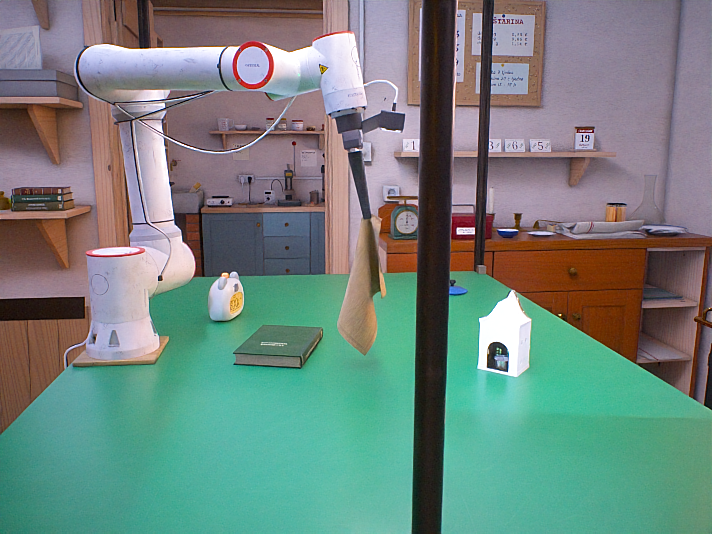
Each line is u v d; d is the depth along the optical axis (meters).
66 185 2.517
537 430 0.936
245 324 1.515
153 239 1.332
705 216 2.572
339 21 2.508
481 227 2.140
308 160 5.567
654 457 0.850
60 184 2.514
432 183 0.313
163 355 1.283
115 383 1.127
